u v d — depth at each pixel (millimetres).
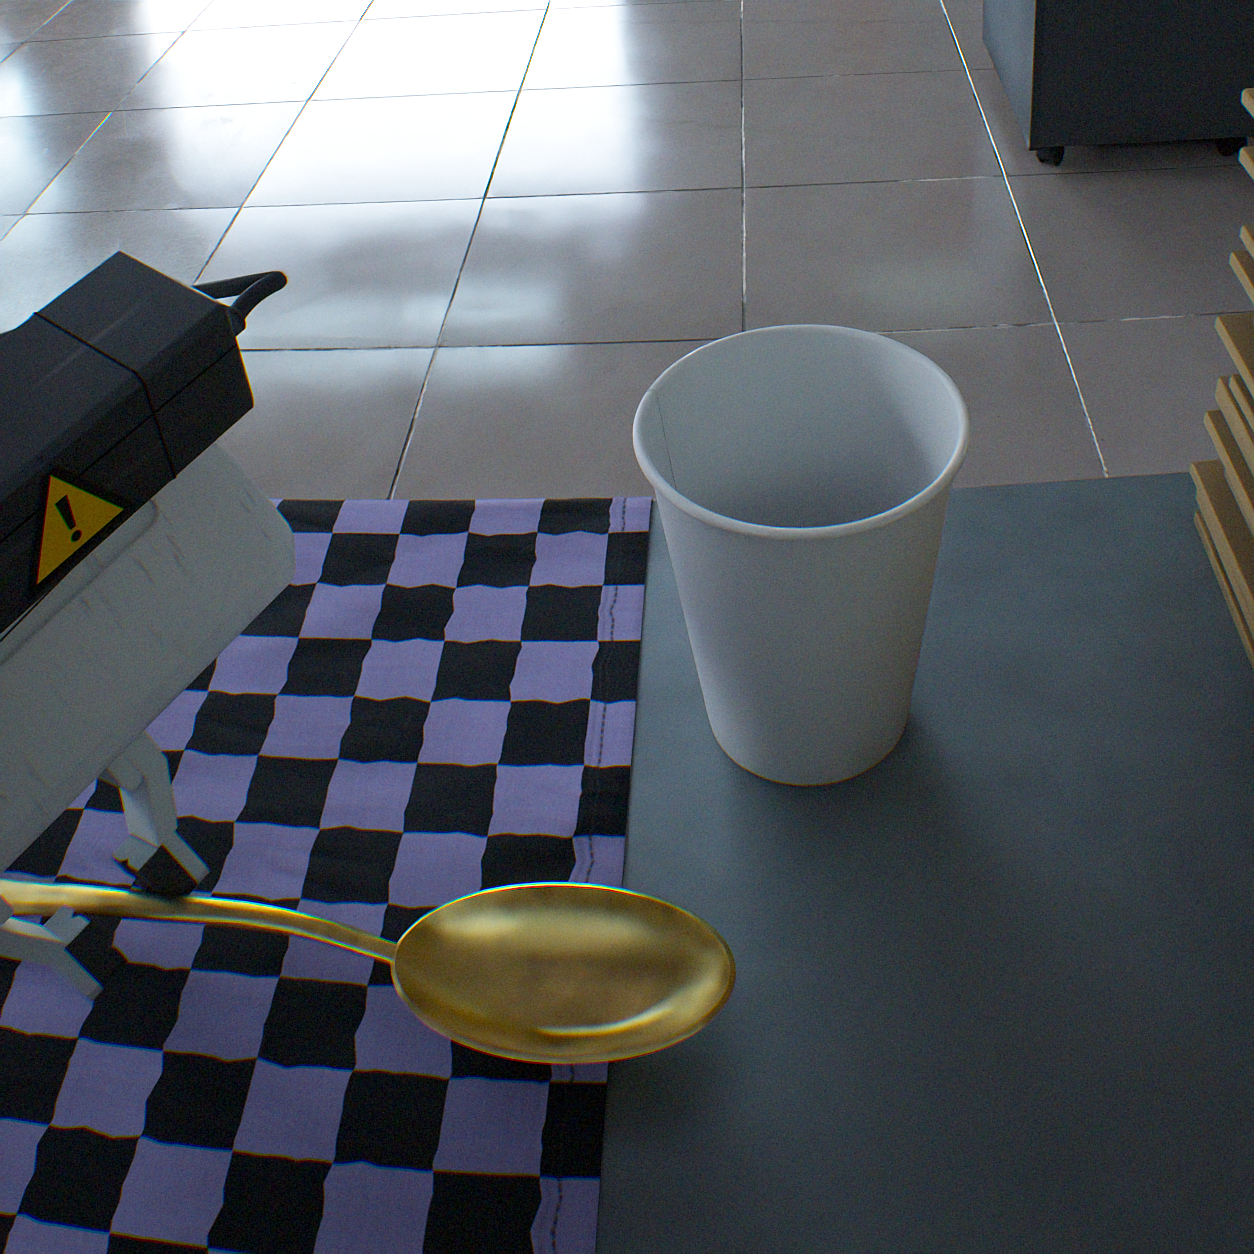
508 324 1939
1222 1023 291
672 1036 284
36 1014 304
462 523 479
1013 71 2319
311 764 384
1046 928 323
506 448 1692
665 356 1849
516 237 2156
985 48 2703
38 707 297
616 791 373
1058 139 2207
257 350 1911
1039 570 442
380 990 316
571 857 353
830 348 385
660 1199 265
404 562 463
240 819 365
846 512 403
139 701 316
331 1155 274
